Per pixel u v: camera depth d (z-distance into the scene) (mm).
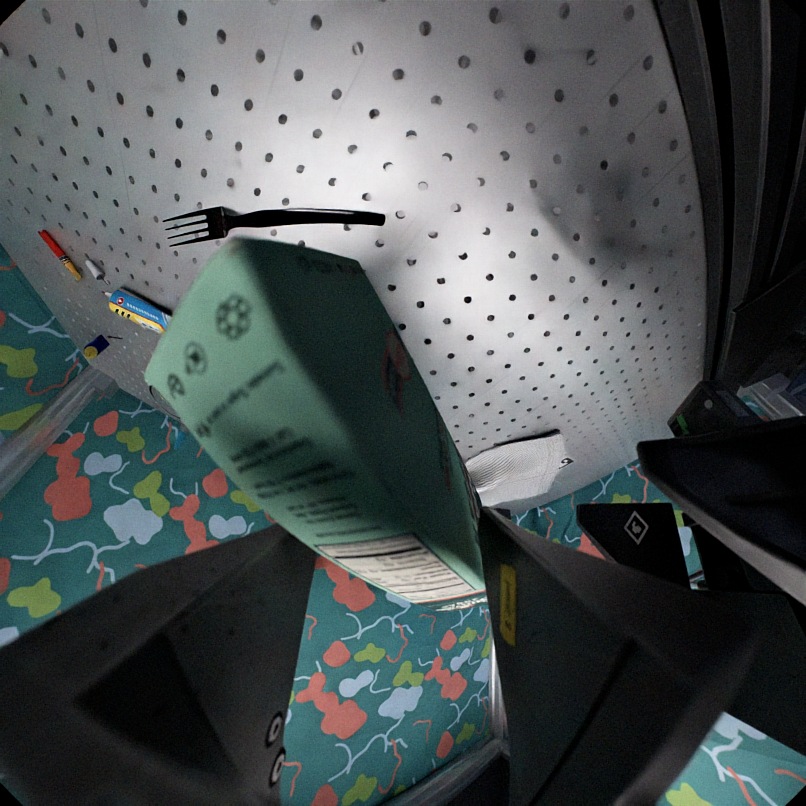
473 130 73
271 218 106
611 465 398
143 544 194
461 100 56
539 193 92
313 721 165
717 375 136
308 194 102
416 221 121
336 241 132
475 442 315
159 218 87
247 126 60
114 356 199
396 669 293
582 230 103
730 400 51
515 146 72
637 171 60
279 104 54
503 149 75
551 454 335
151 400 291
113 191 61
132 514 203
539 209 101
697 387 67
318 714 176
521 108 54
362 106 61
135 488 225
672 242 82
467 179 94
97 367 216
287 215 106
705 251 75
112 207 68
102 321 147
